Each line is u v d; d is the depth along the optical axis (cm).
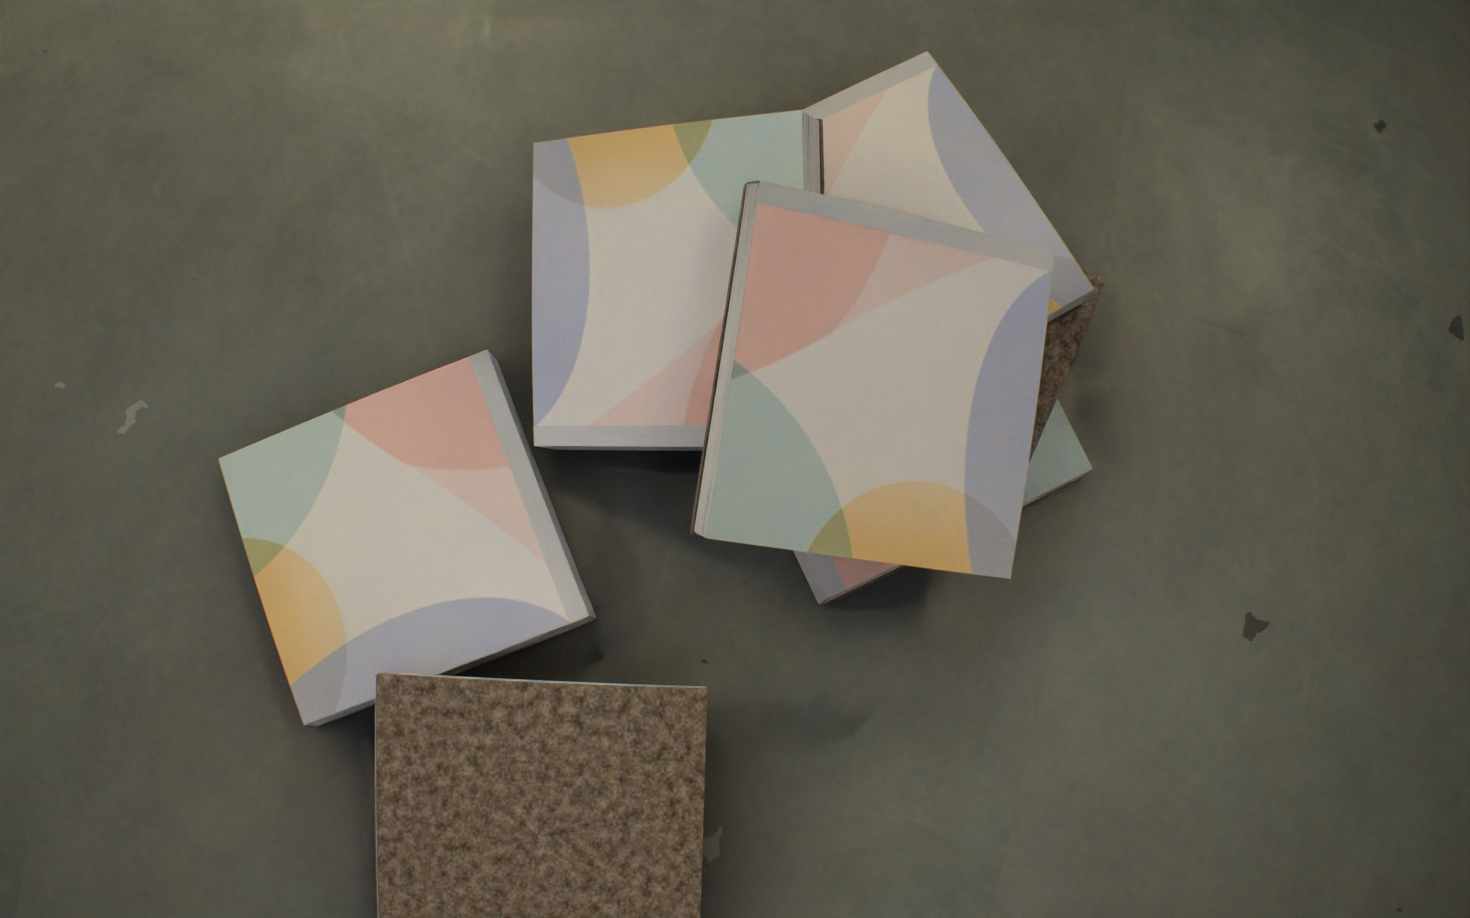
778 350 36.7
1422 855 41.0
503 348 45.5
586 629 43.2
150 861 40.9
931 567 38.1
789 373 36.8
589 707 39.5
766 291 36.6
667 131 40.6
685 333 40.5
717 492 36.4
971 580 43.6
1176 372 45.5
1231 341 45.8
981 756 42.2
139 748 41.9
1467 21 50.0
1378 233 47.0
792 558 43.8
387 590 41.8
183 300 45.9
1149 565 43.7
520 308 45.8
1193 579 43.6
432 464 42.9
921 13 49.0
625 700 39.5
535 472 43.3
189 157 47.4
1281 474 44.6
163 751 41.9
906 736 42.3
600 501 44.2
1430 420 45.1
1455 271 46.7
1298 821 41.5
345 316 45.8
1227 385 45.4
